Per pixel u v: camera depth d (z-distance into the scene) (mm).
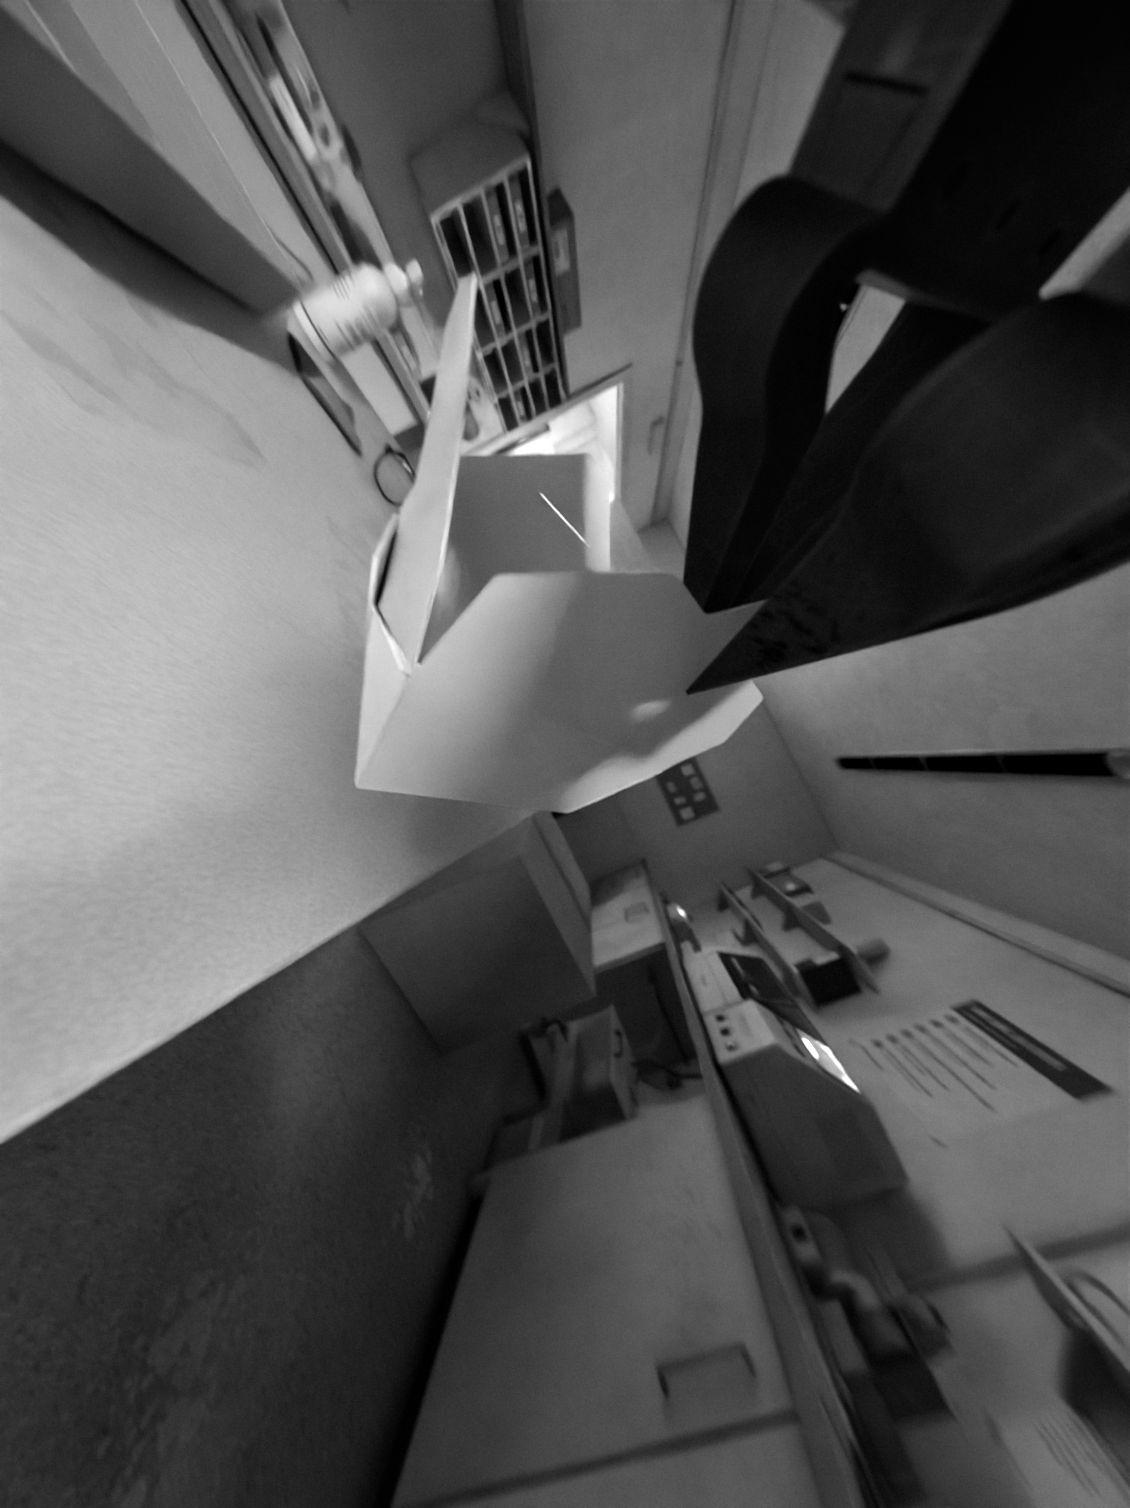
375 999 1034
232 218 229
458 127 1152
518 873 1043
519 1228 876
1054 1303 778
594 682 92
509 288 1525
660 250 1646
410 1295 806
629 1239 769
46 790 69
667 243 1633
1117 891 1333
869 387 63
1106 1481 631
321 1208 724
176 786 89
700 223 1596
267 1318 599
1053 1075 1168
